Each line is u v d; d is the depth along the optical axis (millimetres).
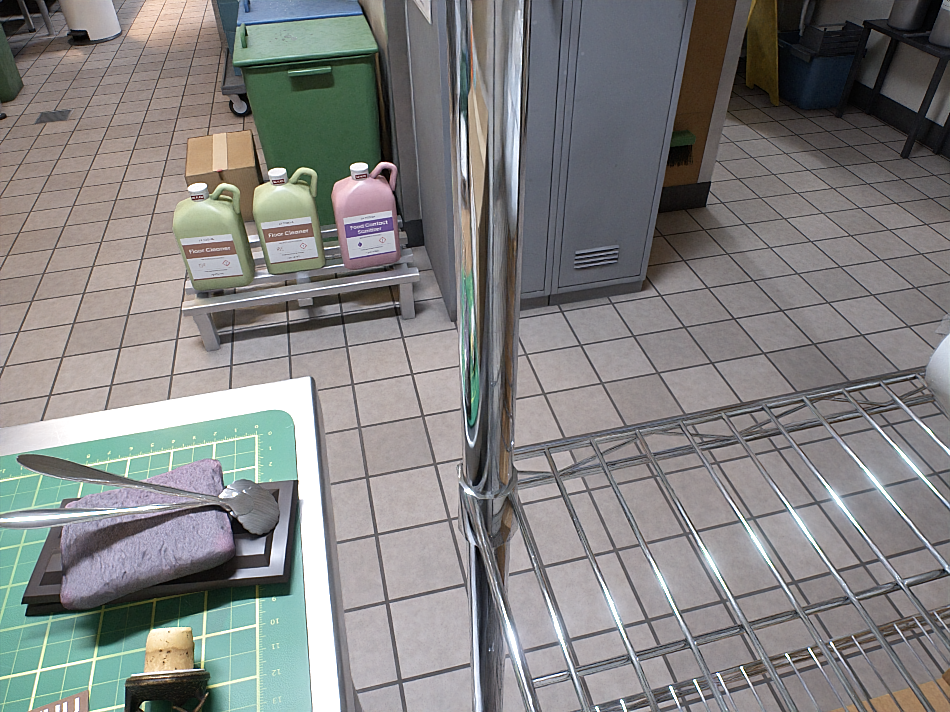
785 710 1129
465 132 202
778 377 1750
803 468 1522
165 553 316
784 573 1325
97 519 312
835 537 1384
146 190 2606
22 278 2162
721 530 1403
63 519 305
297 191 1734
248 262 1796
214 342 1854
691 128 2207
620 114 1630
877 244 2227
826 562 289
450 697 1159
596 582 1320
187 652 286
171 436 412
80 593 302
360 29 1977
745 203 2445
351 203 1736
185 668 283
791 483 1491
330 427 1644
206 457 399
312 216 1768
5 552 351
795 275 2097
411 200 2141
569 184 1726
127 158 2833
